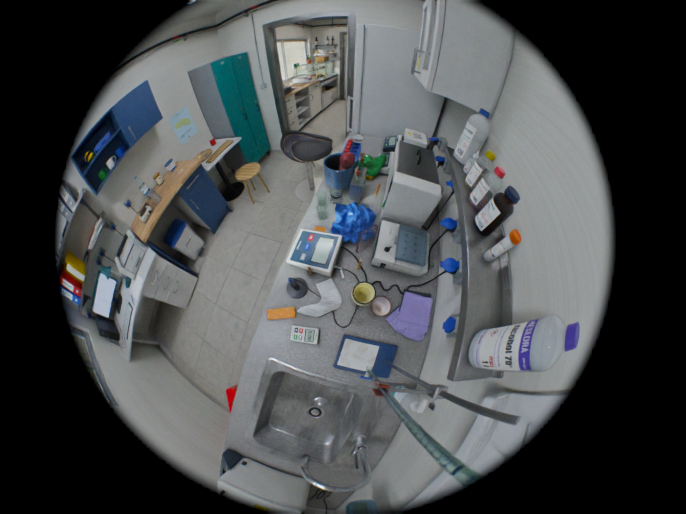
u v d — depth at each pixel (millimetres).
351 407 537
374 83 859
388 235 712
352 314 645
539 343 77
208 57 837
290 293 677
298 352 572
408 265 648
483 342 197
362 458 230
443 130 909
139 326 910
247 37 811
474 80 270
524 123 191
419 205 640
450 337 401
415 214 693
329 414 548
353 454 289
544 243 174
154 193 926
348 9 519
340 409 563
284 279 714
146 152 865
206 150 1558
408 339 586
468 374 202
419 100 860
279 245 1796
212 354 1214
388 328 613
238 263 1697
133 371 390
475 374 198
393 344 581
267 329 612
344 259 755
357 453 290
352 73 1252
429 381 431
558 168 112
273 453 299
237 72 1124
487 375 189
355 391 492
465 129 399
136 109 397
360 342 580
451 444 133
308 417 535
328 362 555
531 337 97
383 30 460
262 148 2287
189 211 1459
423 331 583
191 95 1040
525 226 245
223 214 1941
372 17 574
